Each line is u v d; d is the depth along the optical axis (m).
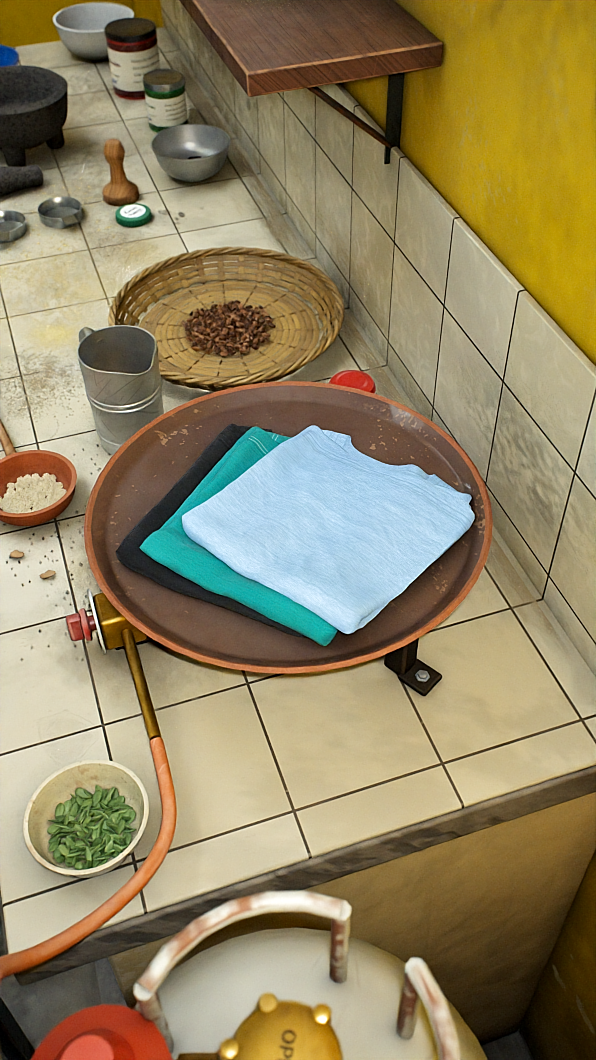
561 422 0.947
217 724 0.979
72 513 1.188
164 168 1.729
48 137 1.761
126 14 2.145
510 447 1.067
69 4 2.583
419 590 0.934
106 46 2.085
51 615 1.079
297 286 1.522
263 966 0.663
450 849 0.991
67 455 1.260
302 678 1.016
